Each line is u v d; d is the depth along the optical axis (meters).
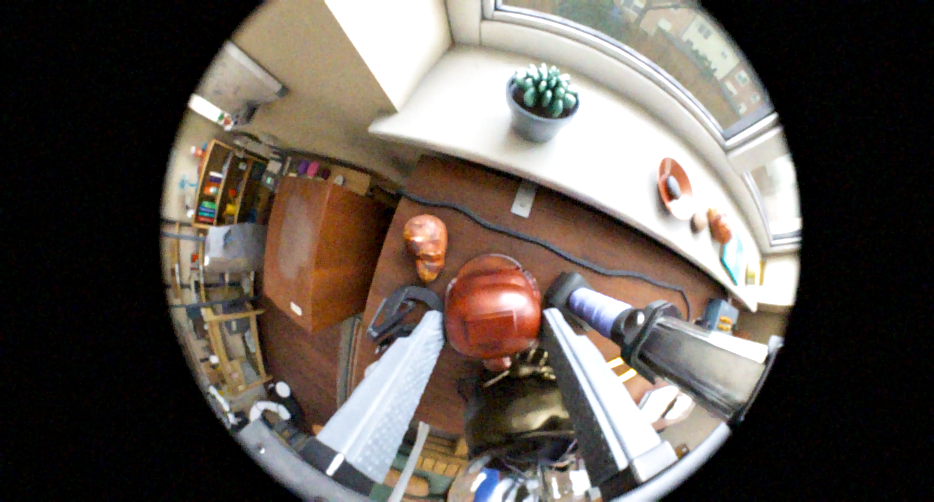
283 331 1.159
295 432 0.916
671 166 0.184
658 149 0.201
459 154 0.226
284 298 0.226
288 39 0.055
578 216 0.260
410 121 0.222
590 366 0.062
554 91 0.137
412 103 0.225
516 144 0.211
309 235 0.230
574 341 0.083
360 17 0.076
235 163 0.733
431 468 0.566
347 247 0.306
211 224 0.564
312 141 0.485
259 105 0.177
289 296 0.225
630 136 0.205
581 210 0.261
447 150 0.225
